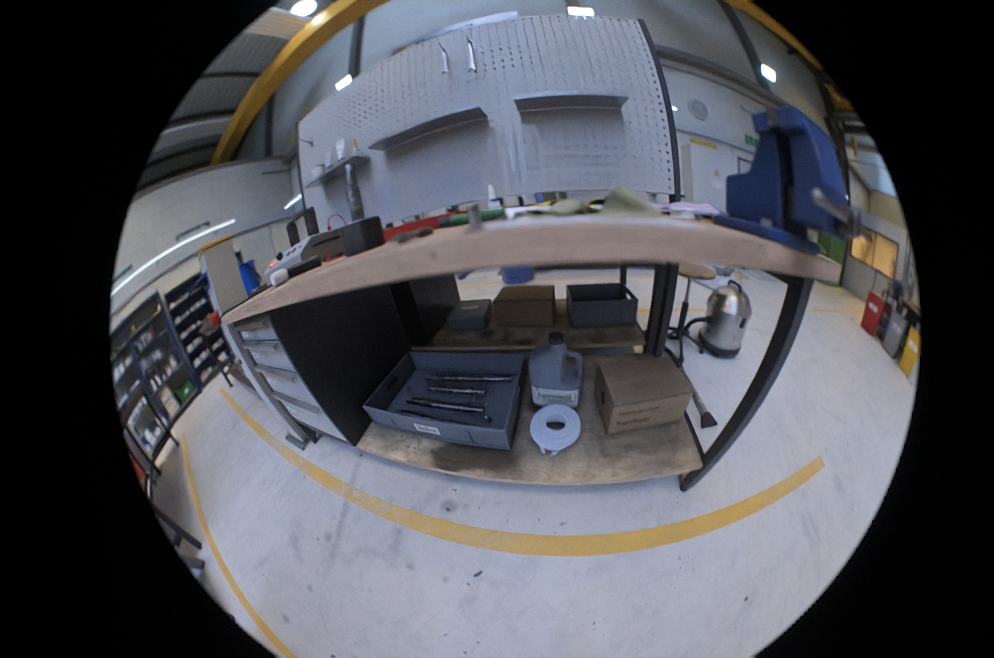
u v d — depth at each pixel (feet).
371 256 0.805
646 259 0.671
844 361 1.806
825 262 0.396
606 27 1.028
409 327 4.419
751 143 5.574
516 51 1.510
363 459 2.875
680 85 5.312
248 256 8.286
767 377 0.979
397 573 1.404
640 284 7.942
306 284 0.924
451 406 2.805
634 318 4.168
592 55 1.406
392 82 1.772
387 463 2.848
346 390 2.395
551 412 2.507
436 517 2.146
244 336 1.775
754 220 0.641
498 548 1.796
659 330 3.128
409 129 1.975
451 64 1.656
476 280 10.538
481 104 2.024
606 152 2.180
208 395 3.948
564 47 1.393
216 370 5.558
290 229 2.133
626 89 1.625
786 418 1.980
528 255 0.731
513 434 2.499
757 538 0.860
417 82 1.811
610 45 1.236
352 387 2.505
